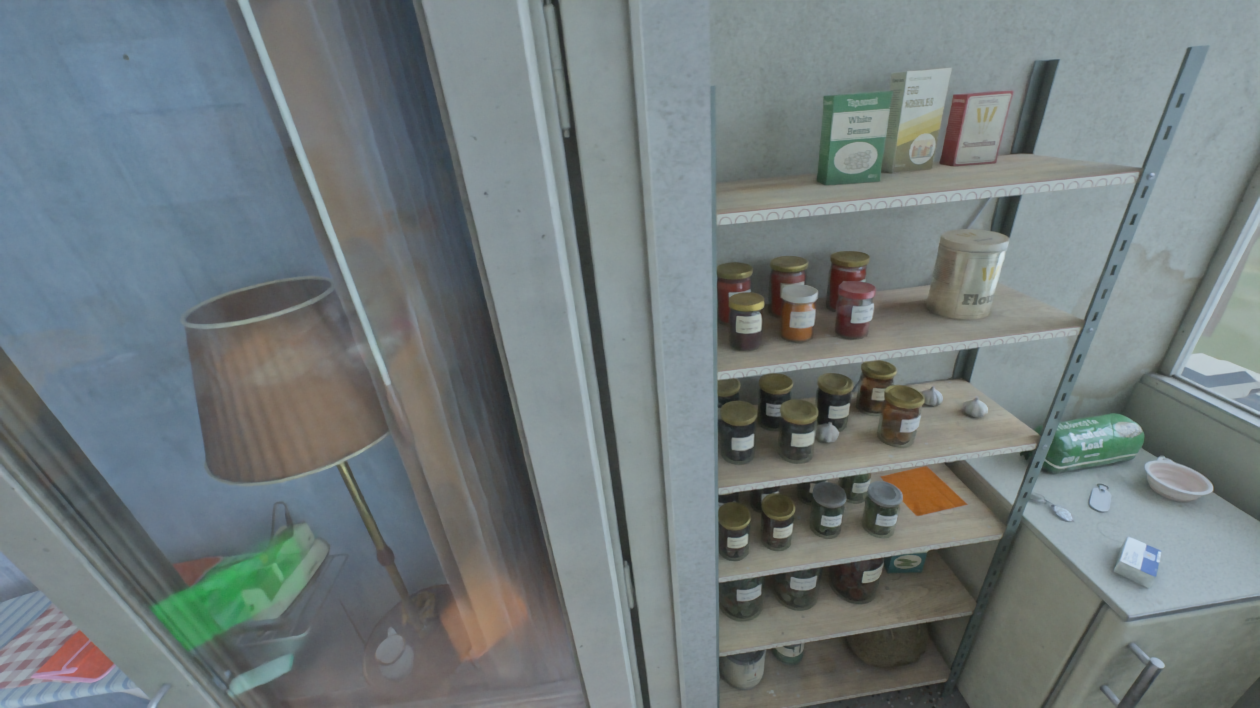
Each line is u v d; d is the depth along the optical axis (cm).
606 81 50.9
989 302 106.1
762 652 159.0
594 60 49.9
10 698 104.4
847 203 83.2
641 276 61.2
